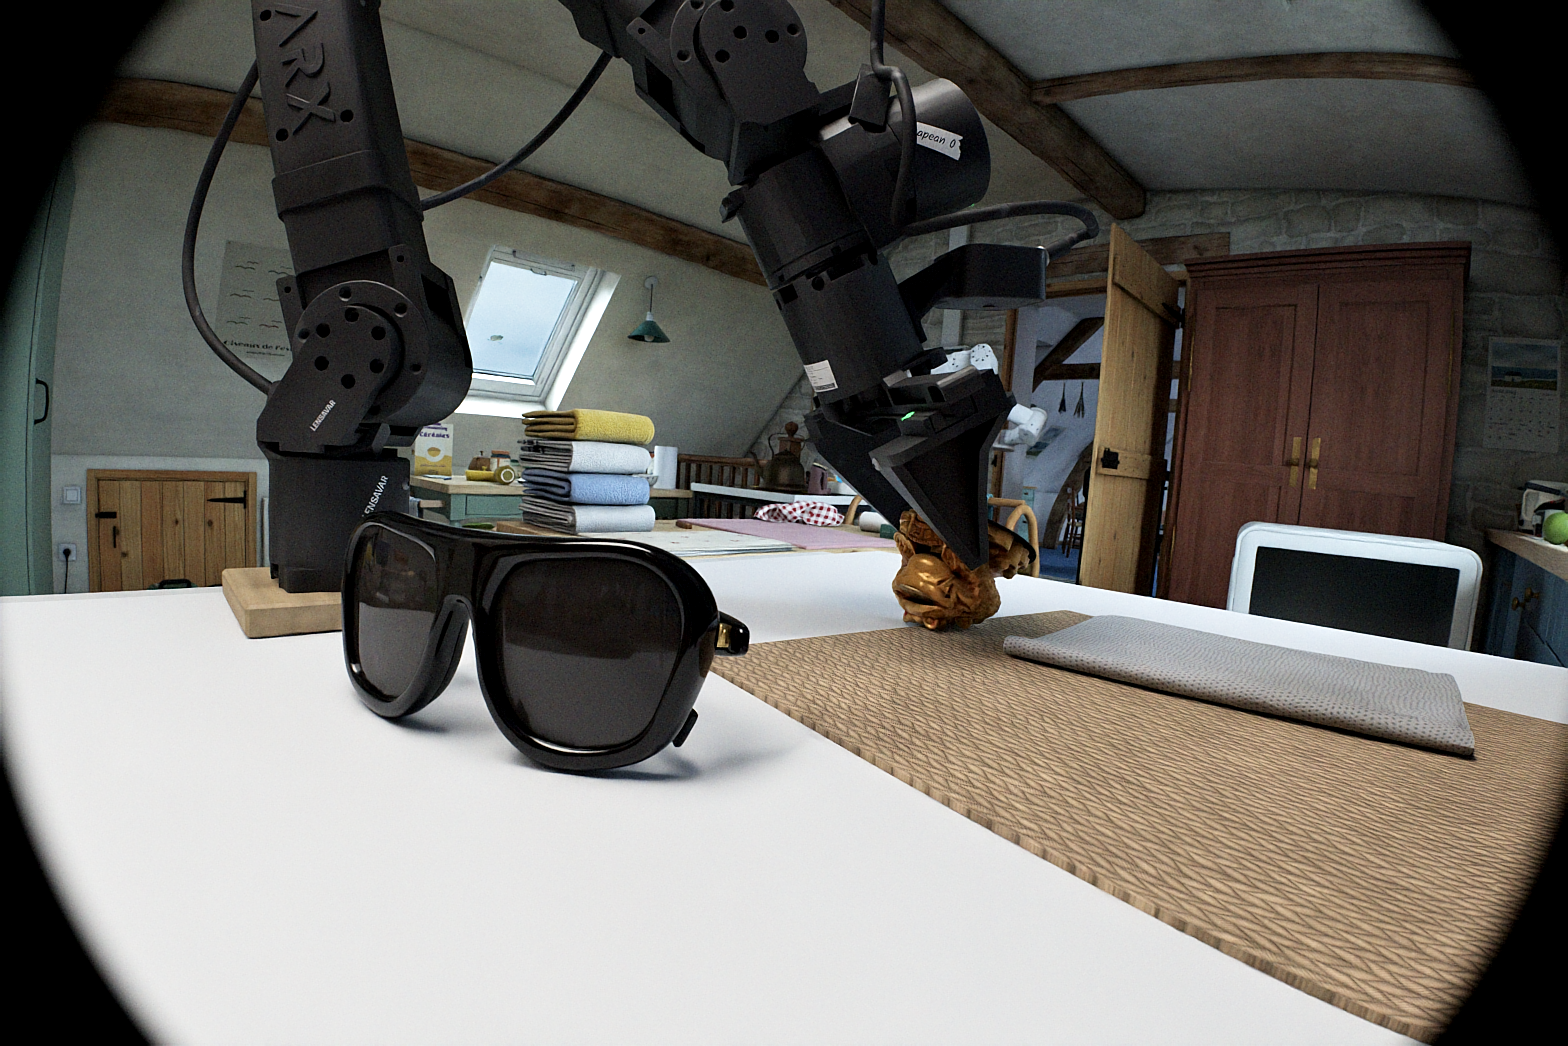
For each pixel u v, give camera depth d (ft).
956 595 1.146
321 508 0.952
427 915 0.384
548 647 0.594
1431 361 7.702
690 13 0.952
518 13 7.792
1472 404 8.475
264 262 9.328
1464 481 8.584
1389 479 8.089
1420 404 7.832
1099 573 9.817
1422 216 8.749
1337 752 0.705
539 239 11.312
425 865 0.433
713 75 0.975
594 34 1.058
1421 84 6.127
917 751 0.668
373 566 0.688
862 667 0.936
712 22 0.934
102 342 8.805
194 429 10.680
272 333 10.202
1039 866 0.490
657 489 12.333
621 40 1.037
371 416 0.952
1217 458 9.574
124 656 0.731
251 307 9.717
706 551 3.870
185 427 10.563
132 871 0.367
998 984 0.366
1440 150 7.332
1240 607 5.338
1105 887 0.458
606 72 9.195
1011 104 8.526
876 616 1.304
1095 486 9.323
